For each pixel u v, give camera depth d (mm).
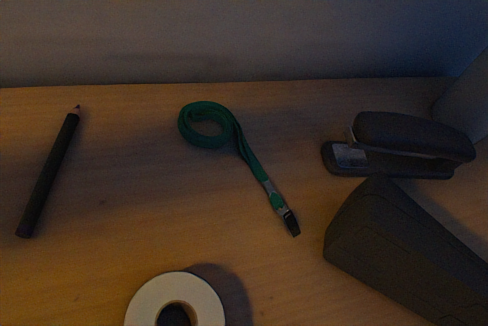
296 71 400
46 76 308
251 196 295
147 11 284
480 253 327
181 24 303
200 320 213
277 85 378
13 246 227
